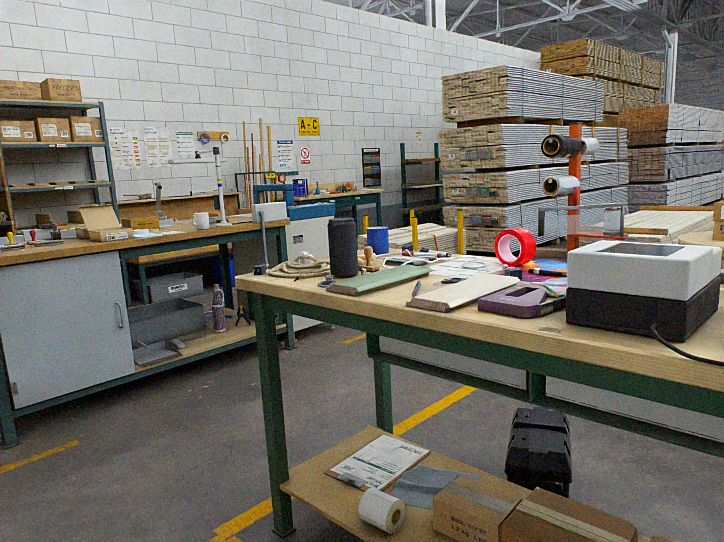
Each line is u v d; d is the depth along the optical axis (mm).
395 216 8592
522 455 1746
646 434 948
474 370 1213
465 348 1151
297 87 6949
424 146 8947
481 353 1125
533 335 983
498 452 2266
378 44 7933
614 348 885
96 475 2253
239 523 1894
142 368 2968
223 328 3556
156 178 5731
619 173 9144
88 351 2744
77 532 1893
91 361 2759
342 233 1513
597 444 2288
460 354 1163
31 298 2534
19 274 2489
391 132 8328
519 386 1139
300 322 3844
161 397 3018
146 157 5630
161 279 5634
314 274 1579
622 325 943
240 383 3159
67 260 2630
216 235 3222
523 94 6655
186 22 5799
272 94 6683
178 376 3322
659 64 13185
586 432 2392
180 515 1958
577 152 2834
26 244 2862
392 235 5705
